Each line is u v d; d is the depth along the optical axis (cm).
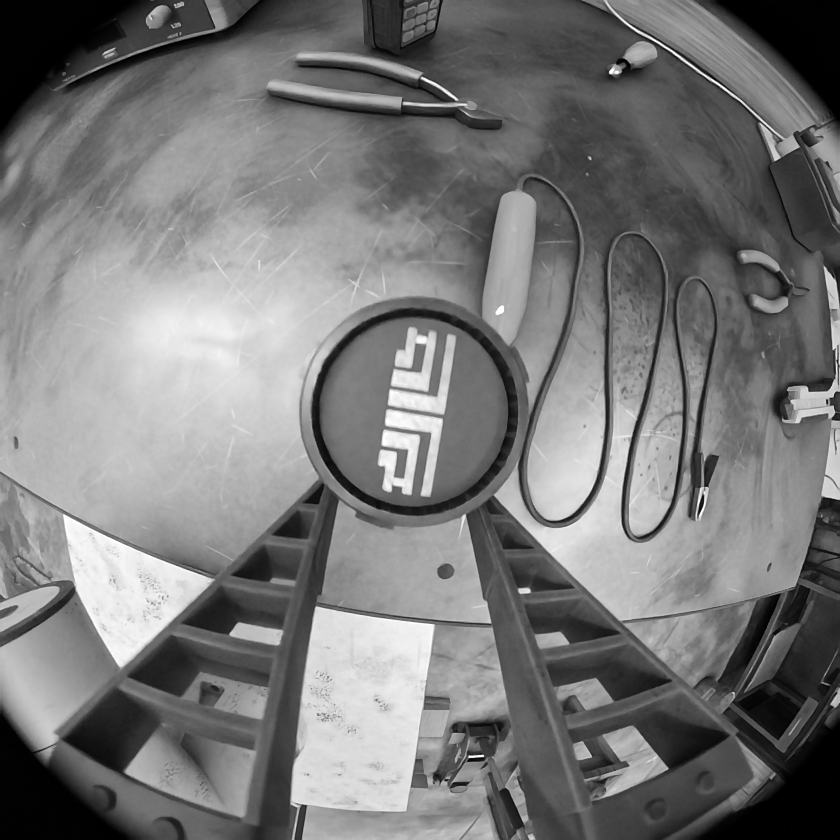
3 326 14.7
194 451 17.3
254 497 17.8
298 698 5.3
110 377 16.5
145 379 16.8
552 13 18.2
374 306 8.1
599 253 19.2
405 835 117.8
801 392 19.9
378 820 115.2
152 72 14.8
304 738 22.5
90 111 14.1
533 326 18.9
